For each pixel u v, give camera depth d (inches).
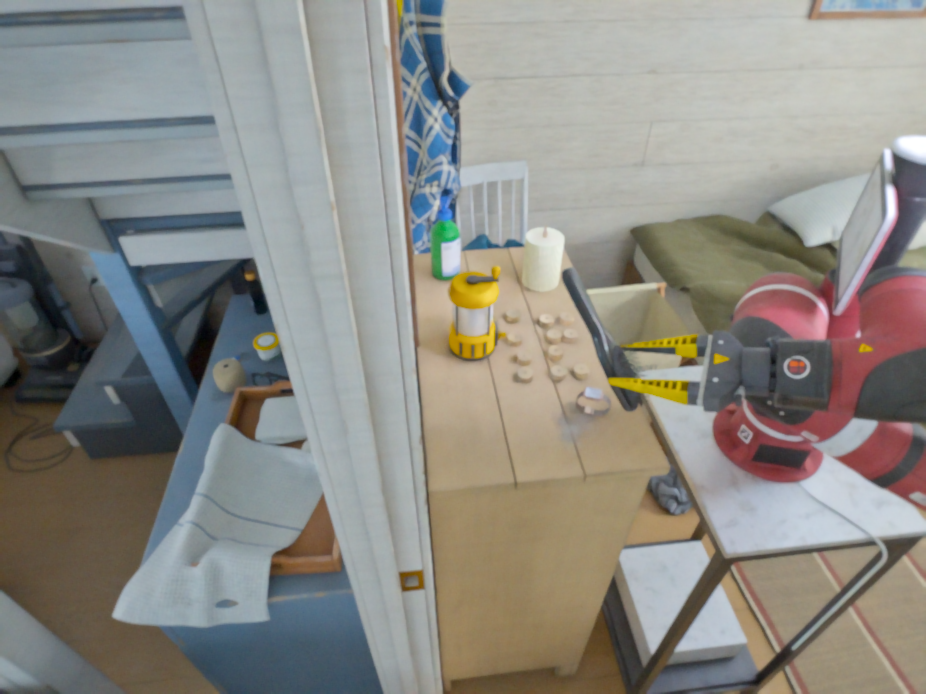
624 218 106.21
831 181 105.93
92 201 59.58
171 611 40.44
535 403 41.71
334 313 20.00
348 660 52.33
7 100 35.99
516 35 83.05
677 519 80.39
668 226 103.36
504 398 42.11
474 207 101.09
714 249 97.69
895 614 69.48
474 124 91.15
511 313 49.10
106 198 59.54
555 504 39.69
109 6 25.83
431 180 56.83
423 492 29.02
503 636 54.71
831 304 34.11
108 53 34.94
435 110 54.23
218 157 49.08
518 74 86.78
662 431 45.84
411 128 55.74
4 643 40.17
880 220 28.00
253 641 47.27
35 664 43.12
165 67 35.86
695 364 88.12
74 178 48.79
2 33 25.97
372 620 38.15
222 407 55.93
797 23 86.29
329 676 54.48
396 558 32.90
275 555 41.16
